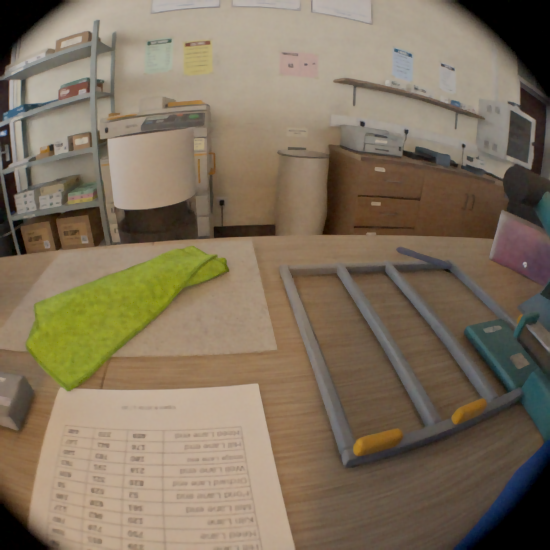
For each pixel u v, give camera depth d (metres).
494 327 0.322
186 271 0.415
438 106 2.055
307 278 0.461
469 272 0.491
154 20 1.508
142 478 0.188
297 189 1.999
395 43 1.748
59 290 0.411
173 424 0.238
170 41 1.632
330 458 0.215
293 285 0.409
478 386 0.251
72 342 0.309
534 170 2.581
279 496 0.184
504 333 0.309
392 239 0.606
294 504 0.180
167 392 0.269
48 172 1.977
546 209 0.204
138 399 0.258
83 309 0.337
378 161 1.697
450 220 1.976
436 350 0.320
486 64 1.776
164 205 0.736
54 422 0.217
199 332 0.347
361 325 0.365
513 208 1.453
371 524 0.158
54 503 0.147
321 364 0.286
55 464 0.179
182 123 1.301
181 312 0.378
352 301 0.410
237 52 1.755
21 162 1.562
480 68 1.811
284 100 1.993
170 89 1.843
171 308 0.384
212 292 0.418
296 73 1.883
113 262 0.492
